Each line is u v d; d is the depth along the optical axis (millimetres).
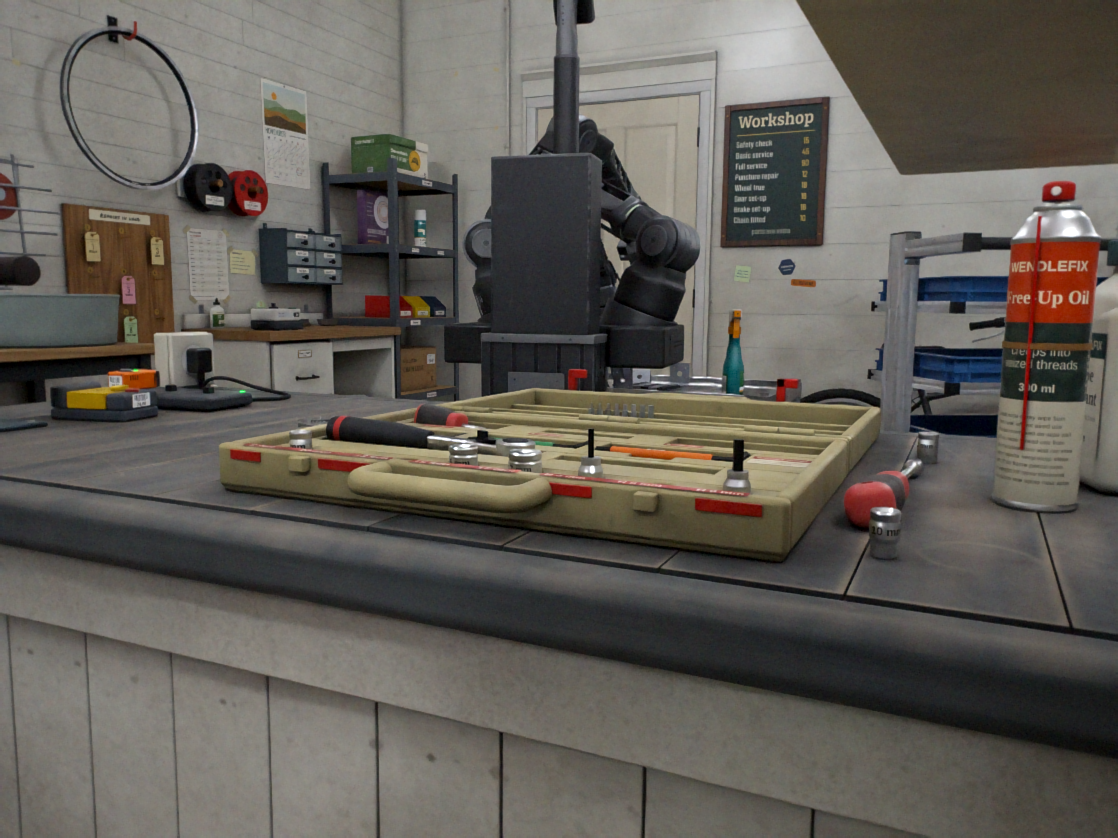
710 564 508
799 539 564
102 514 634
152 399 1107
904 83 182
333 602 551
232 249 3896
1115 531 593
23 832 778
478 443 705
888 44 155
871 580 481
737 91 4174
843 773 449
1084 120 218
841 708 446
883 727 438
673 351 1771
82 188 3242
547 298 1648
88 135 3252
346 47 4505
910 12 138
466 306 4931
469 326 1777
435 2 4800
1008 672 389
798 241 4113
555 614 481
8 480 740
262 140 4023
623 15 4367
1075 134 236
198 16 3665
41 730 752
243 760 653
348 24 4509
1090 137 240
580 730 512
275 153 4097
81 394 1069
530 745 546
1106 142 247
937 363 2101
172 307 3608
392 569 526
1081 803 405
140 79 3435
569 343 1630
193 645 640
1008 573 497
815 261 4109
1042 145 252
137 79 3423
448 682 548
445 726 572
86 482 718
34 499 668
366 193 4363
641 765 498
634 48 4362
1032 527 600
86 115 3241
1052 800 410
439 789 579
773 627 432
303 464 641
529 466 613
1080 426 639
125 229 3391
